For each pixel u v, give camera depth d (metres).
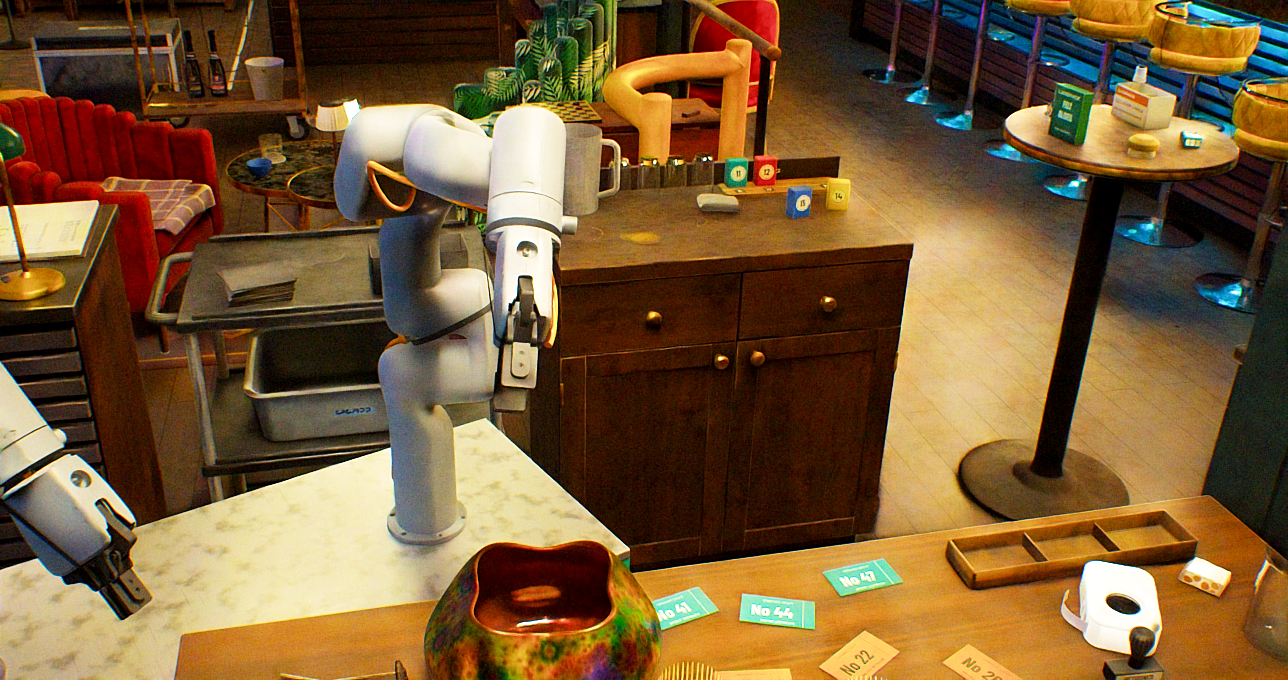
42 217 2.489
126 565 1.205
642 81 3.386
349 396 2.498
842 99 7.018
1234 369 4.000
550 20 4.674
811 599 1.453
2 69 7.165
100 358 2.389
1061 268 4.760
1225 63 4.652
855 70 7.672
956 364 3.985
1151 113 2.875
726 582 1.478
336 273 2.504
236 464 2.444
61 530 1.177
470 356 1.681
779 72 7.576
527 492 1.908
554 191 1.157
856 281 2.595
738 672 1.331
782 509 2.845
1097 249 2.953
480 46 7.611
